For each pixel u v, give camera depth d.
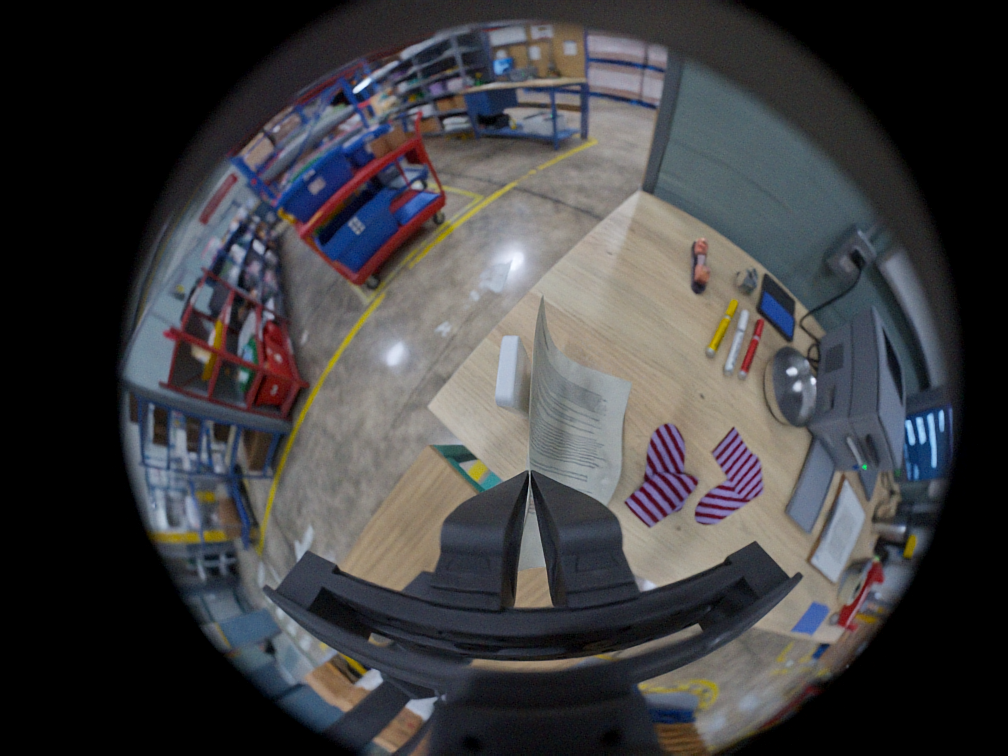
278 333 1.488
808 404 0.256
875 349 0.122
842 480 0.205
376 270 1.525
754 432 0.286
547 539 0.089
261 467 1.116
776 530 0.225
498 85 1.315
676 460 0.292
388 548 0.293
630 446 0.307
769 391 0.277
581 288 0.382
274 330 1.431
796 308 0.334
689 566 0.241
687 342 0.340
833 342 0.249
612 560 0.052
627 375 0.335
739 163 0.240
